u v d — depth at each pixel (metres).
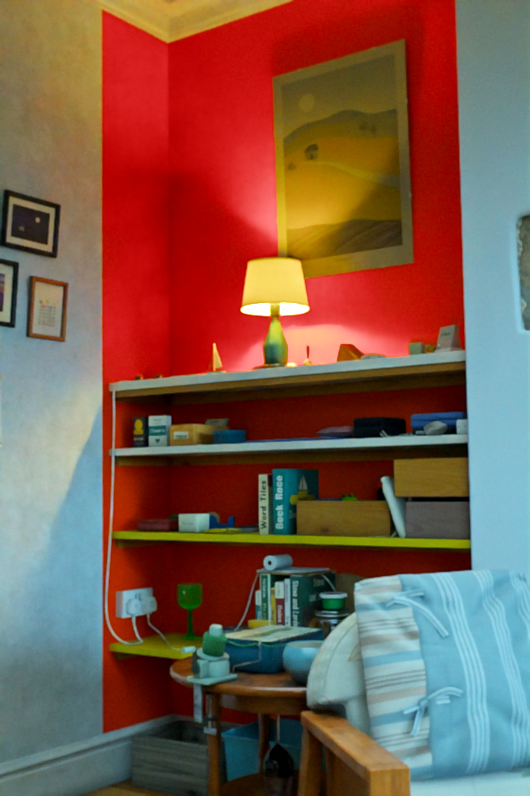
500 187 2.642
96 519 3.369
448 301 3.088
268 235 3.491
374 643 1.970
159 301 3.687
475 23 2.709
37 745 3.112
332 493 3.285
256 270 3.187
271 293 3.148
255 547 3.448
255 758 3.040
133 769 3.310
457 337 2.818
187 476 3.637
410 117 3.199
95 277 3.430
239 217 3.567
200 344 3.636
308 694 2.115
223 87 3.642
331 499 3.157
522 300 2.610
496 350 2.623
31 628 3.119
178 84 3.767
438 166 3.133
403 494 2.807
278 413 3.425
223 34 3.656
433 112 3.153
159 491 3.629
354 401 3.257
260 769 2.690
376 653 1.964
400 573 3.129
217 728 2.433
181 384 3.265
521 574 2.117
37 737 3.114
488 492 2.614
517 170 2.618
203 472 3.596
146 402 3.572
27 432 3.151
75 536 3.289
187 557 3.616
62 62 3.362
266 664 2.401
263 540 3.046
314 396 3.346
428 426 2.758
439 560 3.056
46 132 3.287
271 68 3.524
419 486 2.780
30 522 3.140
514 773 1.922
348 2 3.356
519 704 1.924
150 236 3.668
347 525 2.931
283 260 3.177
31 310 3.163
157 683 3.563
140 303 3.604
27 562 3.121
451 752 1.898
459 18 2.737
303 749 2.079
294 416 3.387
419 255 3.153
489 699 1.907
